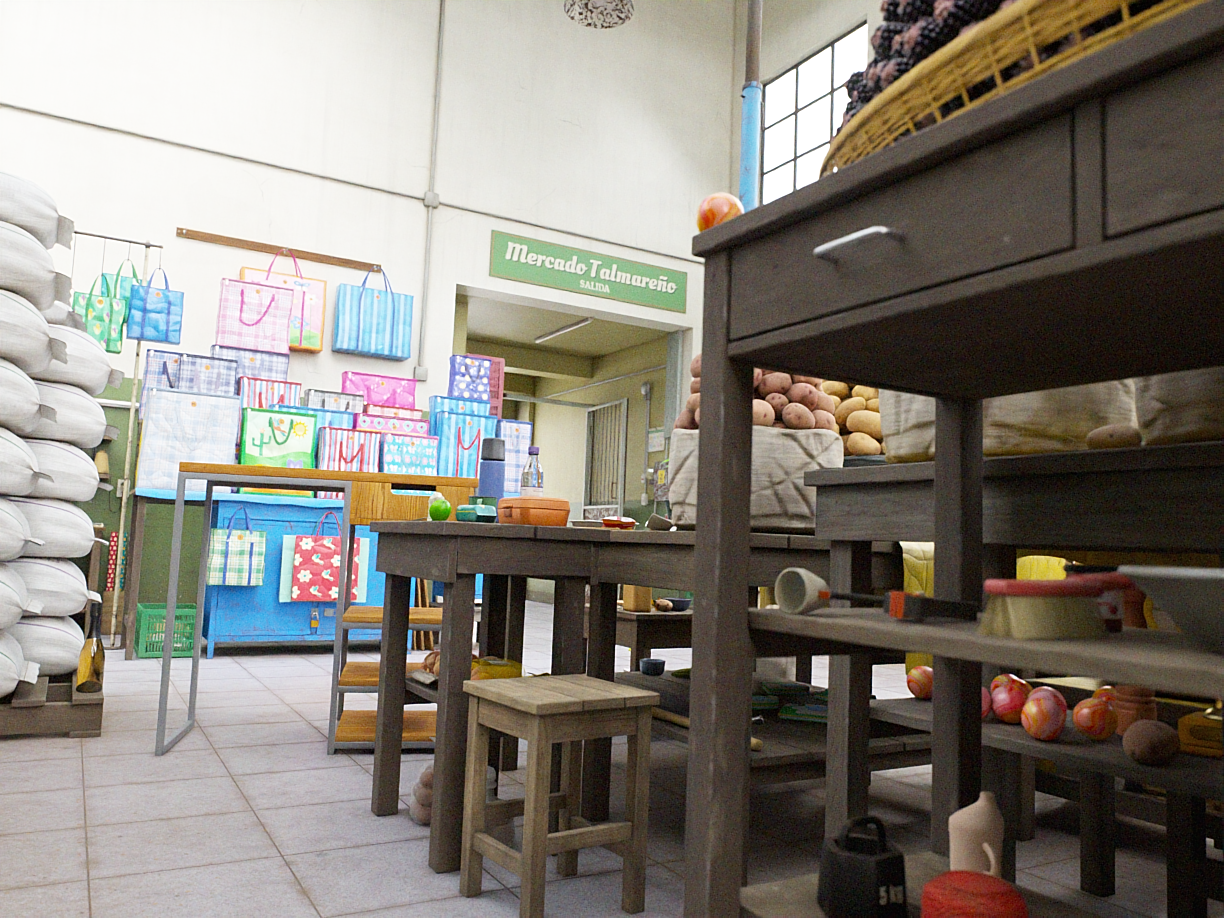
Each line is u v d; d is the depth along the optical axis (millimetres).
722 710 1209
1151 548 1842
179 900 1889
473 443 6472
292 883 2008
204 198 6996
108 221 6658
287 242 7287
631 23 9071
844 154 1159
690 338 9258
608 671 2593
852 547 1847
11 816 2377
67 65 6583
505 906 1931
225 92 7117
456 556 2146
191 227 6938
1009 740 1573
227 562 5367
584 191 8687
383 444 6048
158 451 5339
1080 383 1327
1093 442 1435
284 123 7329
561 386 11662
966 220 921
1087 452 1384
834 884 1170
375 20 7756
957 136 914
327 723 3719
